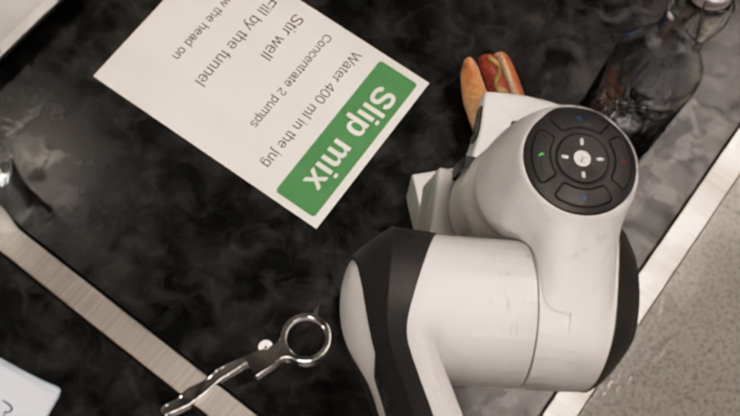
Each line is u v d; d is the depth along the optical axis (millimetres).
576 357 577
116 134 1010
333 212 995
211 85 1035
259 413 922
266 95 1035
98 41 1046
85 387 921
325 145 1019
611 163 559
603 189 552
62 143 1004
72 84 1027
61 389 919
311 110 1032
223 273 967
